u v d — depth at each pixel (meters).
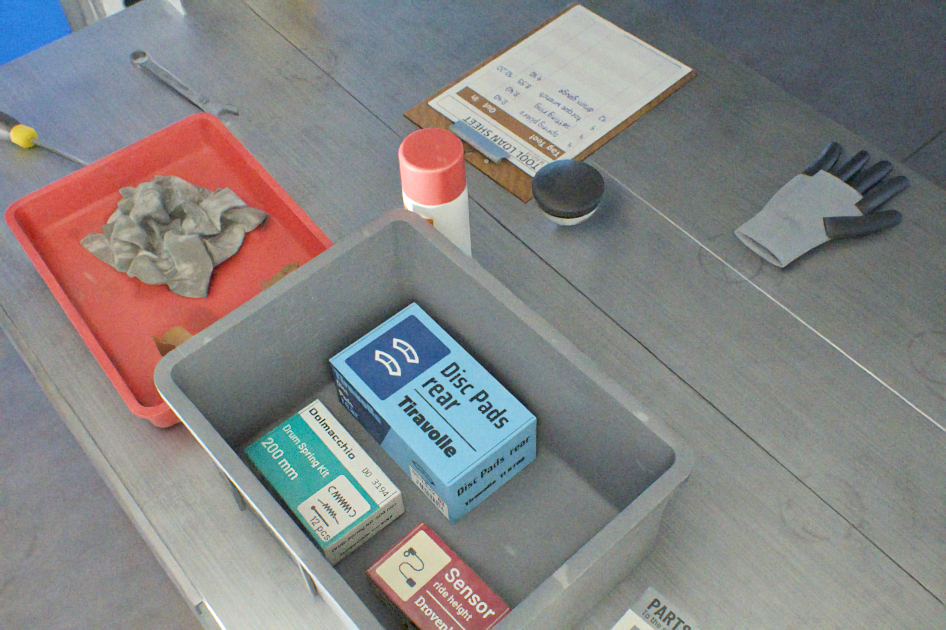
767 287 1.160
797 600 0.936
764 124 1.324
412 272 1.064
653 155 1.296
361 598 0.946
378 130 1.340
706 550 0.969
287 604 0.949
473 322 1.014
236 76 1.417
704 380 1.086
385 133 1.336
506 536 0.980
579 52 1.418
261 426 1.052
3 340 2.382
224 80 1.412
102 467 1.079
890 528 0.977
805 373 1.088
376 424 1.008
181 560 0.979
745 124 1.326
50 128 1.363
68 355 1.132
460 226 1.052
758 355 1.104
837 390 1.073
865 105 2.782
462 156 0.994
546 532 0.981
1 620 1.968
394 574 0.911
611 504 0.992
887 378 1.080
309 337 1.022
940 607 0.928
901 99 2.792
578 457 0.995
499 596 0.943
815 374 1.086
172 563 1.010
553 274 1.182
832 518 0.985
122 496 1.057
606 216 1.235
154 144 1.273
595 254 1.198
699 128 1.324
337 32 1.469
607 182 1.269
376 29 1.471
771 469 1.019
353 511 0.955
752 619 0.927
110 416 1.082
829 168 1.256
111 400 1.094
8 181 1.304
